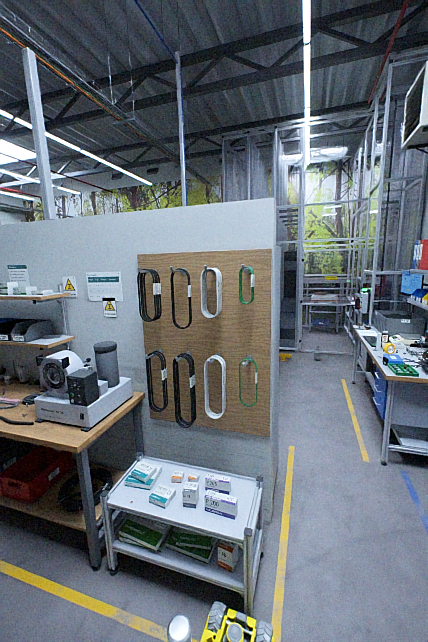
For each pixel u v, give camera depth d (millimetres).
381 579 1663
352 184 7546
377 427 3156
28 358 2475
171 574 1724
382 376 2651
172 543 1652
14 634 1464
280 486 2372
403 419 2529
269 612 1523
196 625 1477
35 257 2232
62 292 2201
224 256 1744
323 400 3800
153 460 1964
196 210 1763
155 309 1824
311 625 1463
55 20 3843
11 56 4292
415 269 3078
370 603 1549
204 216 1754
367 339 3370
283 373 4754
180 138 3692
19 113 5505
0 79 4974
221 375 1907
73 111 5853
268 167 8097
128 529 1711
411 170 4187
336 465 2594
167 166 8996
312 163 7739
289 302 6459
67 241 2108
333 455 2727
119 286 2040
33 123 2035
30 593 1646
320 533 1954
